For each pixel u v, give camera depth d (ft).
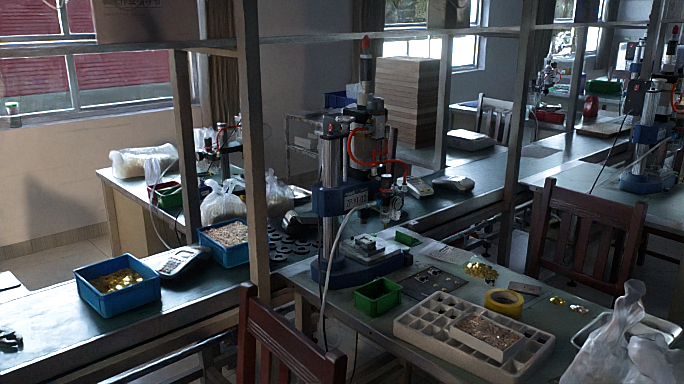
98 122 12.421
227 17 13.647
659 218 7.633
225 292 5.639
